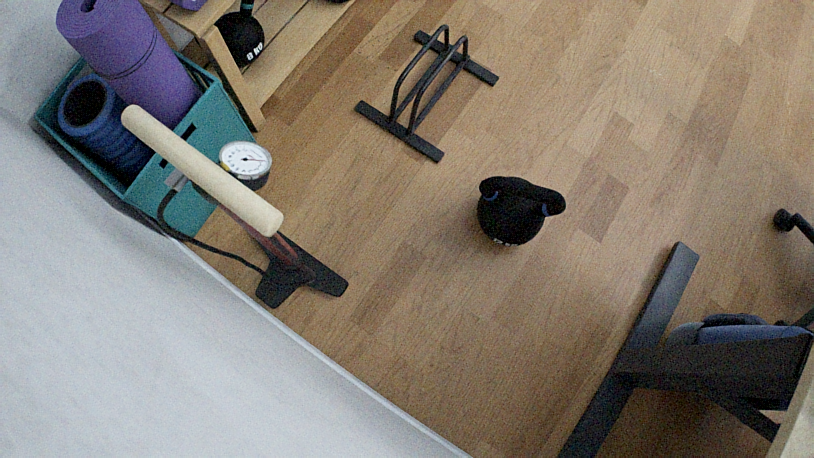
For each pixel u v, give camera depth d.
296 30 1.218
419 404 1.077
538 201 0.970
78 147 1.027
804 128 1.262
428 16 1.318
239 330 0.667
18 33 0.753
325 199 1.188
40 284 0.266
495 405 1.077
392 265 1.152
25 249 0.295
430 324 1.120
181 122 0.867
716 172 1.218
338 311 1.125
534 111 1.250
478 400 1.079
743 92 1.284
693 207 1.193
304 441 0.382
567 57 1.293
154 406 0.242
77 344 0.236
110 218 0.712
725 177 1.215
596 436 1.020
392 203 1.187
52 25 0.816
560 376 1.092
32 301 0.235
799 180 1.219
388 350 1.105
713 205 1.195
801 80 1.305
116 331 0.303
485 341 1.111
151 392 0.257
